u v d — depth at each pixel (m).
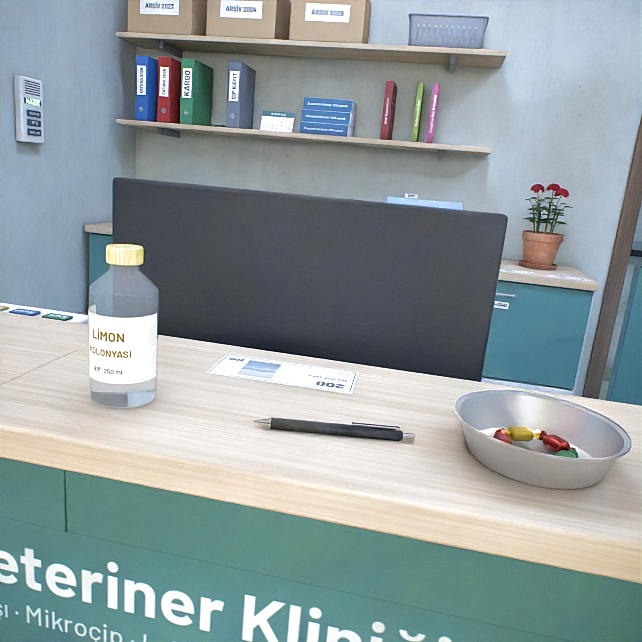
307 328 0.809
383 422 0.545
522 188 2.573
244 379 0.624
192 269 0.825
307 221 0.776
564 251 2.596
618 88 2.412
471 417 0.533
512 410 0.554
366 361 0.803
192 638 0.695
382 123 2.444
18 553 0.721
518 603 0.600
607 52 2.392
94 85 2.496
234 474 0.438
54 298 2.422
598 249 2.566
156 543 0.676
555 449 0.501
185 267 0.826
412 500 0.416
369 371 0.686
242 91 2.515
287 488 0.431
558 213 2.351
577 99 2.452
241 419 0.524
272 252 0.795
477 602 0.609
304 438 0.498
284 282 0.801
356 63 2.597
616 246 2.537
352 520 0.426
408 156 2.640
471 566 0.601
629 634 0.583
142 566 0.686
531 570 0.589
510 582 0.596
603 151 2.476
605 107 2.437
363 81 2.608
